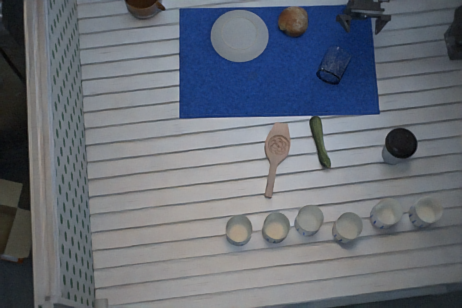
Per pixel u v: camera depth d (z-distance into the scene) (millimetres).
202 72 2109
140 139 2056
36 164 1387
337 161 2027
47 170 1383
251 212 1980
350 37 2146
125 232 1962
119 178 2010
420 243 1953
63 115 1762
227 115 2066
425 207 1972
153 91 2094
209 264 1934
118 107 2078
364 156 2031
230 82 2099
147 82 2103
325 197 1993
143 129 2057
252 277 1923
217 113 2068
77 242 1751
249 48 2112
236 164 2024
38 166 1386
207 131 2061
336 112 2069
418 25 2163
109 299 1904
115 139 2047
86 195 1958
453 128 2058
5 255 2605
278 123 2042
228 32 2129
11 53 1889
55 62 1739
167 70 2119
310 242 1953
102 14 2175
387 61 2127
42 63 1455
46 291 1319
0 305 2771
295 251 1945
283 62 2120
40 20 1486
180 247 1949
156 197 1993
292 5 2185
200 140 2046
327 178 2011
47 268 1332
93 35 2152
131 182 2007
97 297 1906
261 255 1942
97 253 1943
